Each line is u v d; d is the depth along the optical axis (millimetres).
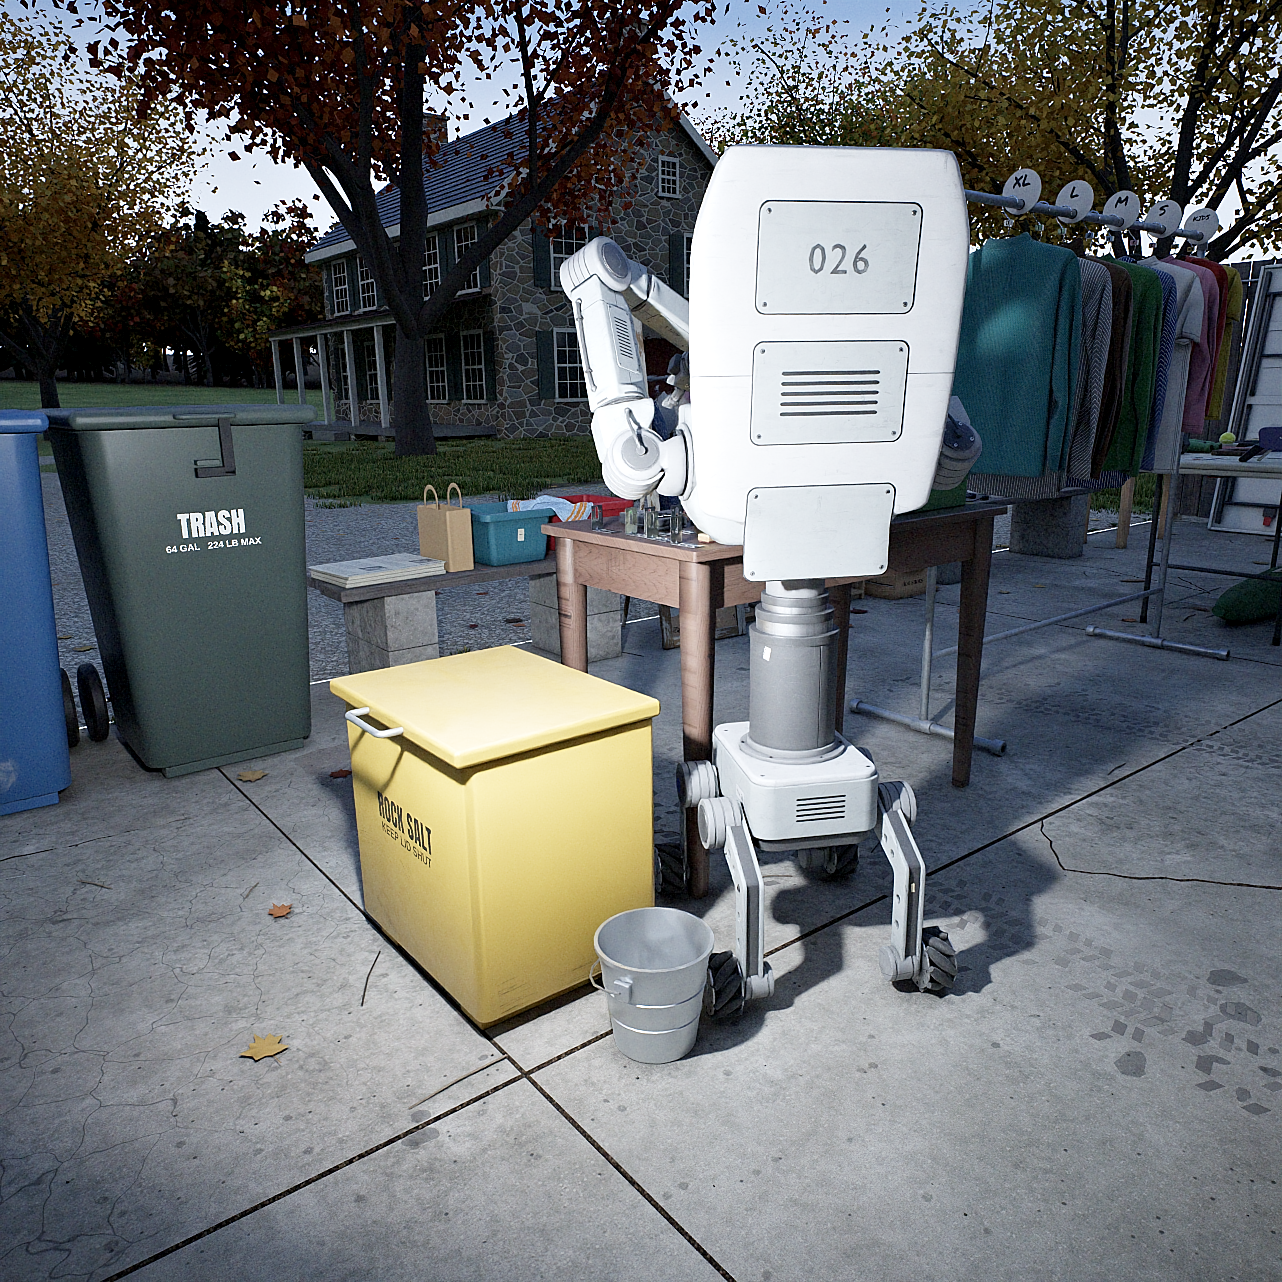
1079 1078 1553
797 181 1452
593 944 1757
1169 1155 1396
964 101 19911
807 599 1739
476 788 1542
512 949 1646
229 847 2396
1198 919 2004
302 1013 1749
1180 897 2090
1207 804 2543
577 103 16194
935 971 1727
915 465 1645
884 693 3499
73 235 29974
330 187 15863
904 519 2269
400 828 1776
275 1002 1782
